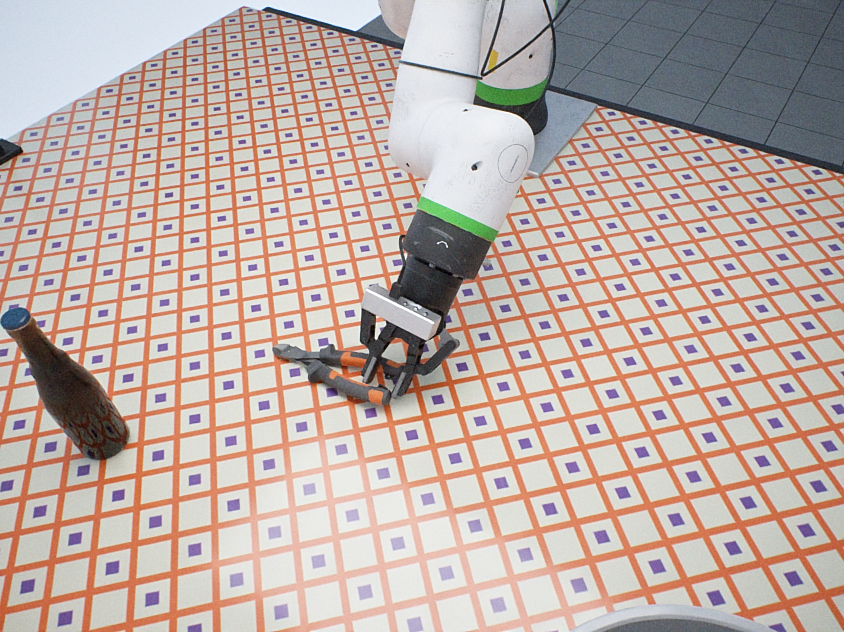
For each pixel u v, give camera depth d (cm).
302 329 92.6
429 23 78.9
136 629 66.8
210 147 122.5
